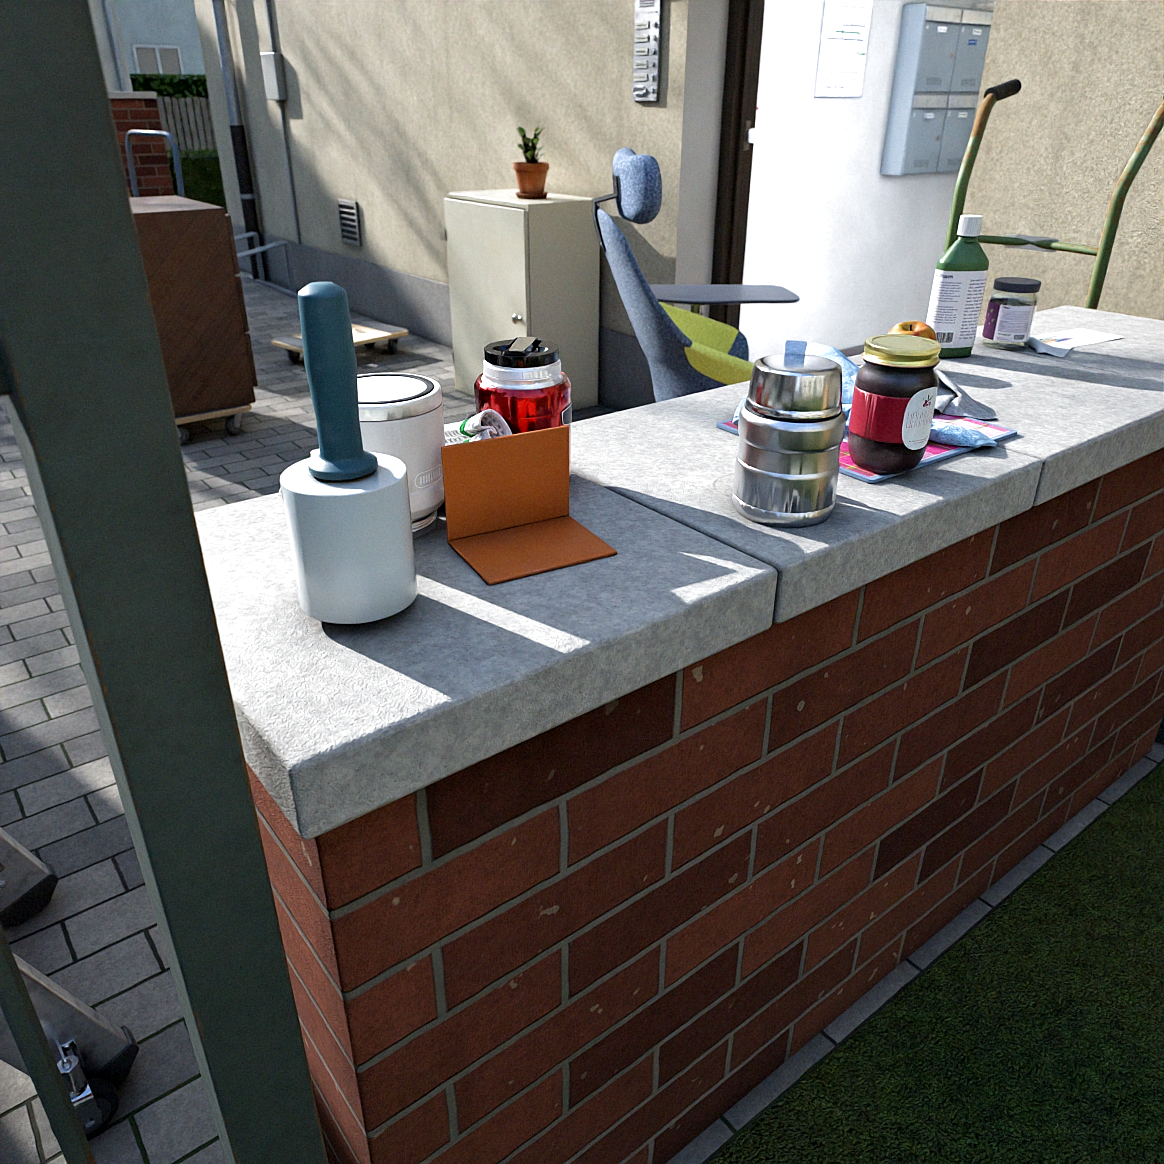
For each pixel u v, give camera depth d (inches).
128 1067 47.81
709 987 40.82
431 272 189.40
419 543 31.90
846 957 49.50
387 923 26.71
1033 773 57.53
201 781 19.85
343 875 24.97
